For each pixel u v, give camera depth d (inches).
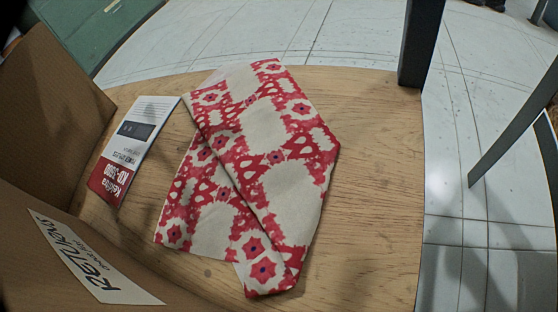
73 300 2.39
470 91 22.16
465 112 20.91
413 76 11.28
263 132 10.89
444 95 22.12
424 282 14.82
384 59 25.41
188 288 8.47
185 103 12.92
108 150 12.88
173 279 8.68
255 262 8.10
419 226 8.74
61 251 3.87
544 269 13.16
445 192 17.58
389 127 10.94
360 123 11.20
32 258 2.33
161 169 11.47
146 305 4.45
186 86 14.61
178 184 10.81
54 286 2.26
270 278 7.81
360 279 8.14
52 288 2.15
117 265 6.43
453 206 16.98
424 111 21.36
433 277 14.87
